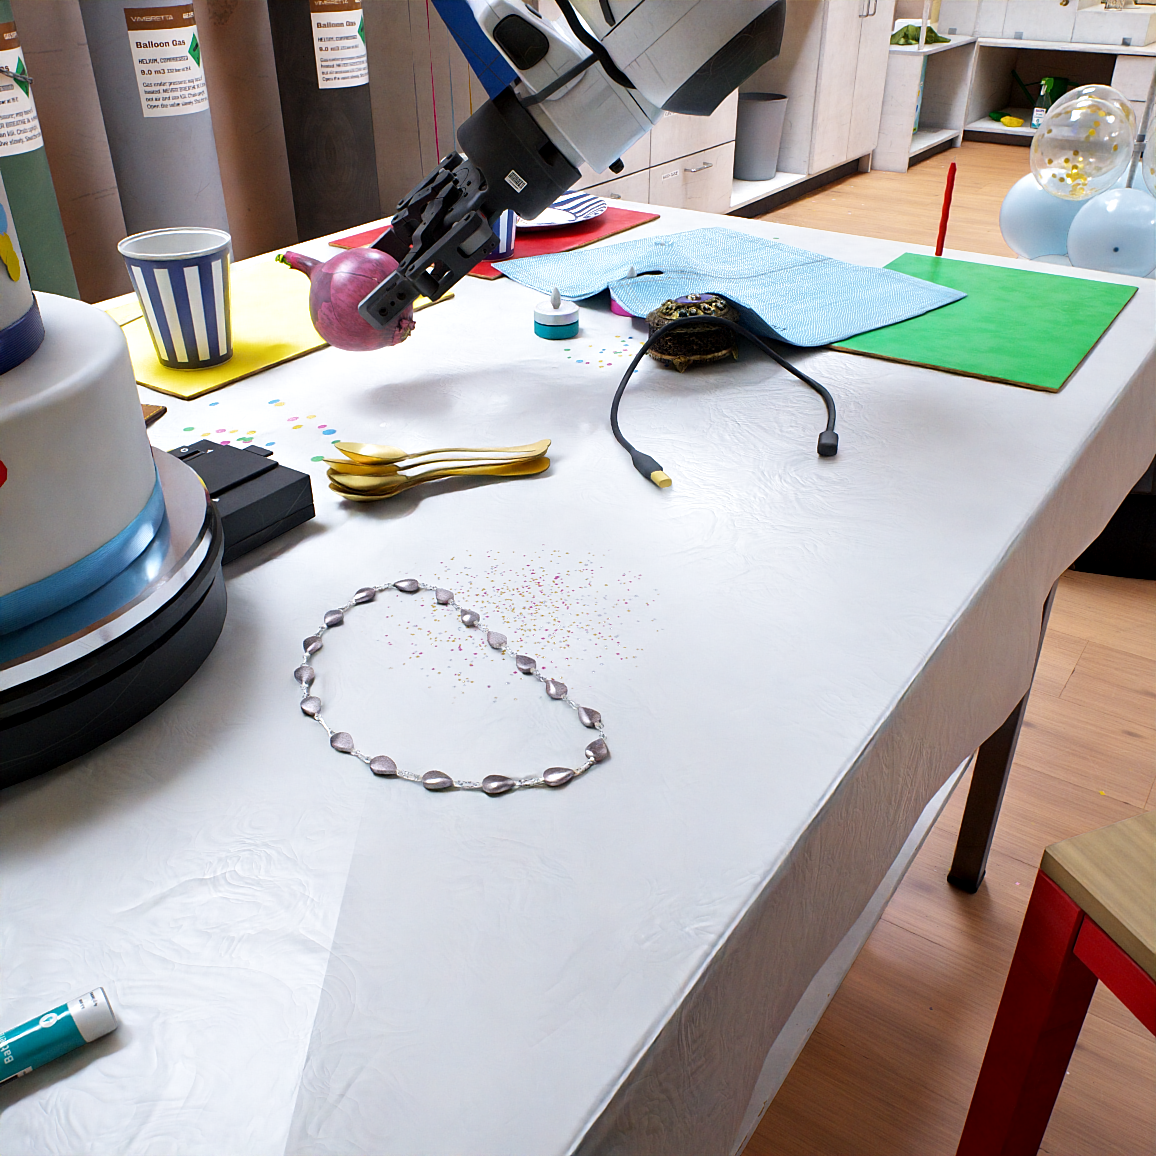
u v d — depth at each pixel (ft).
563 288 3.379
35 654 1.407
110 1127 1.080
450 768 1.527
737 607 1.874
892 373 2.797
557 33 2.225
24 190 6.812
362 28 9.245
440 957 1.254
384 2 10.129
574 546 2.050
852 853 1.652
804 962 1.596
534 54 2.205
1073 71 19.584
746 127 14.325
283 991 1.214
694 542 2.063
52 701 1.461
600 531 2.099
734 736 1.583
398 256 2.634
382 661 1.742
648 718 1.617
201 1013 1.191
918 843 3.854
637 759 1.540
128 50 7.741
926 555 2.018
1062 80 18.945
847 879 1.664
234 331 3.035
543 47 2.199
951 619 1.845
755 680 1.698
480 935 1.281
